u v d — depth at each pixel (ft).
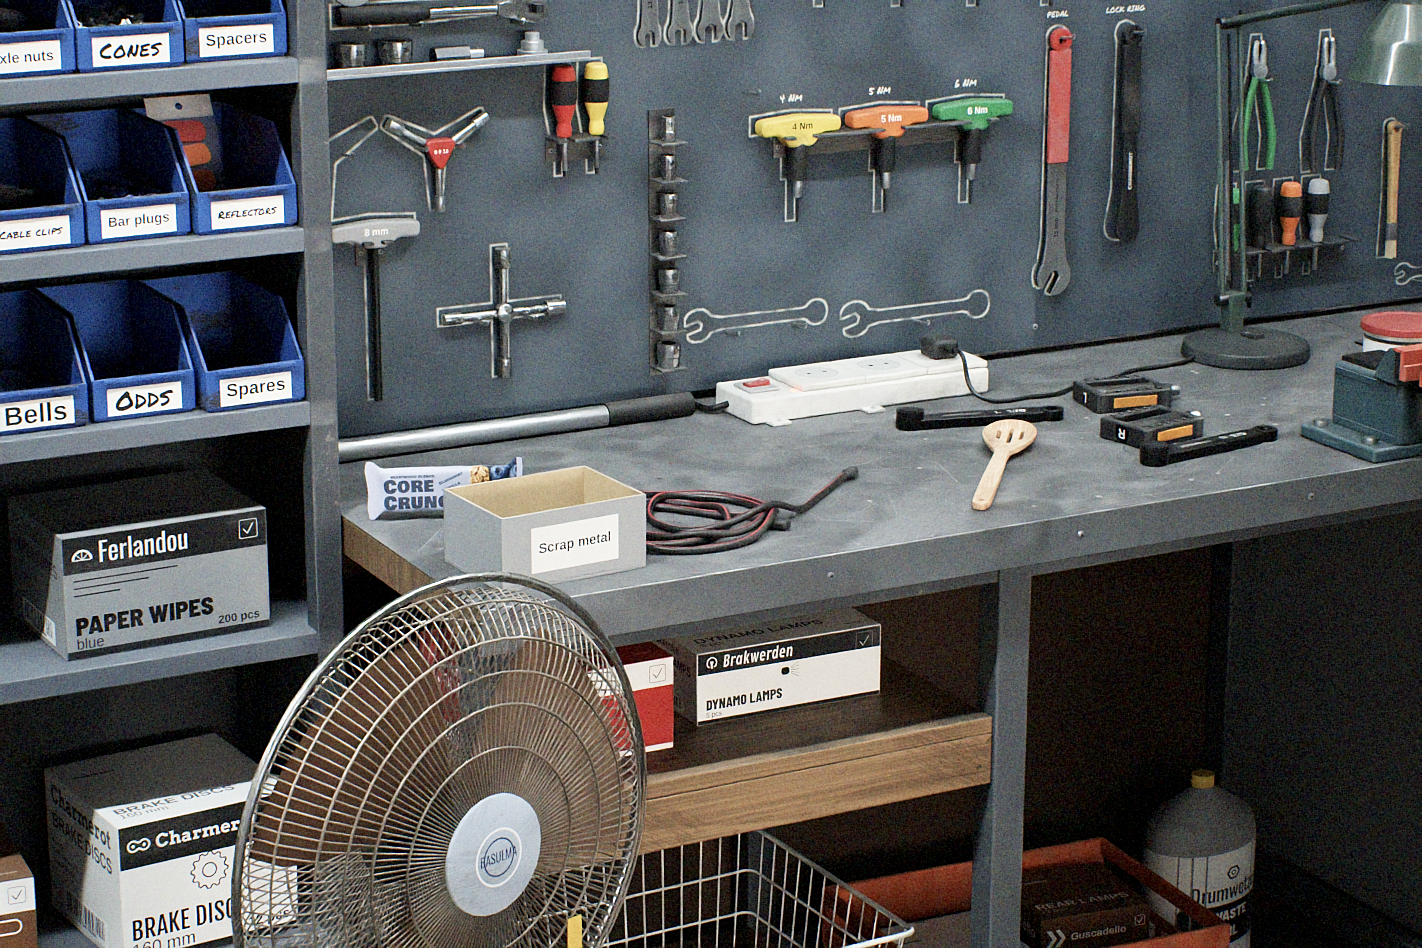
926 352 12.296
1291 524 11.335
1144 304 13.087
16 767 11.266
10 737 11.227
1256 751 13.794
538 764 8.818
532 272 11.709
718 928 12.924
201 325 10.984
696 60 11.816
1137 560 13.488
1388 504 11.532
